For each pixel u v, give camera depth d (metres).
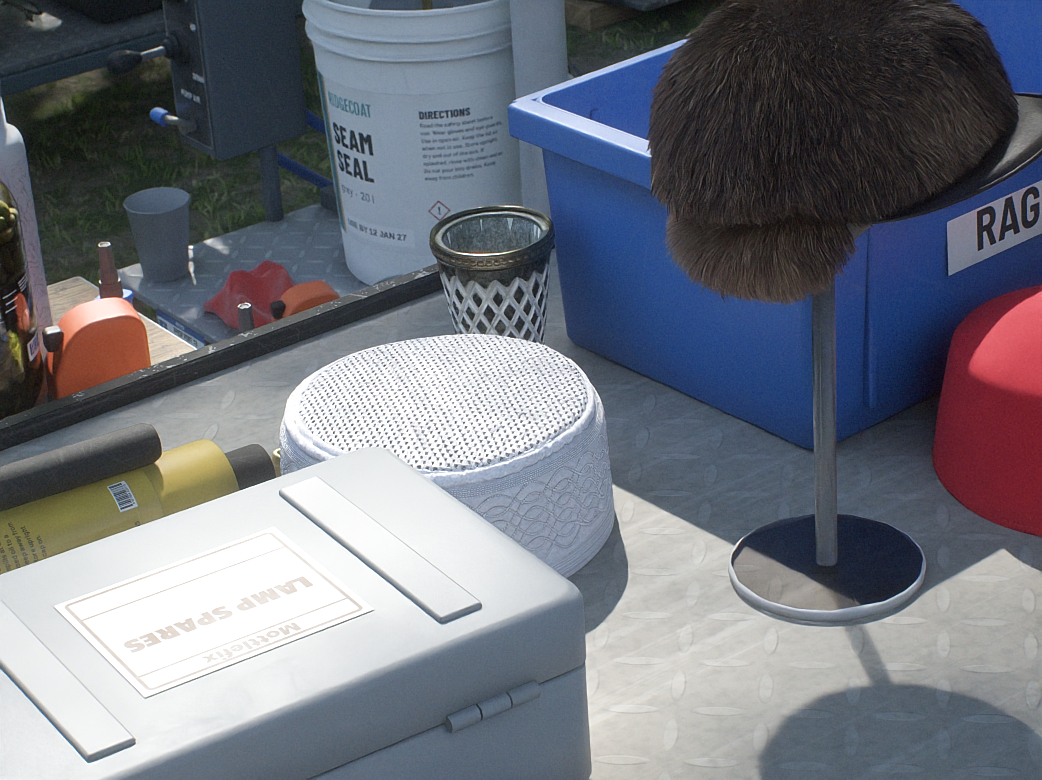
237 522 1.339
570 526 1.477
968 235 1.609
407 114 3.026
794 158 1.274
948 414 1.540
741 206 1.296
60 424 1.686
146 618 1.261
